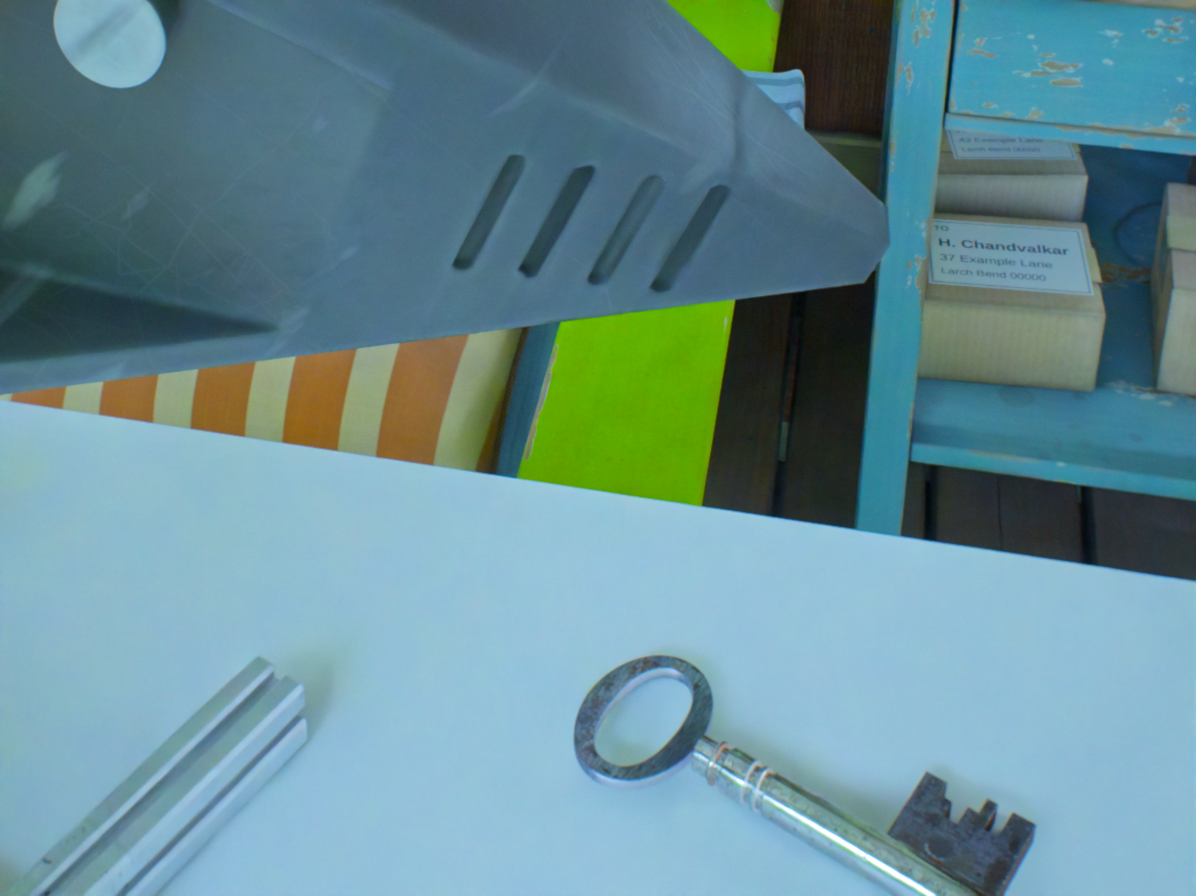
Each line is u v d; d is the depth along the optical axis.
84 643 0.596
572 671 0.579
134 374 0.101
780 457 2.423
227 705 0.544
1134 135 1.429
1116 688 0.567
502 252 0.103
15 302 0.101
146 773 0.525
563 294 0.107
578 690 0.573
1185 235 1.660
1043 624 0.589
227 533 0.634
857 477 1.818
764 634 0.589
